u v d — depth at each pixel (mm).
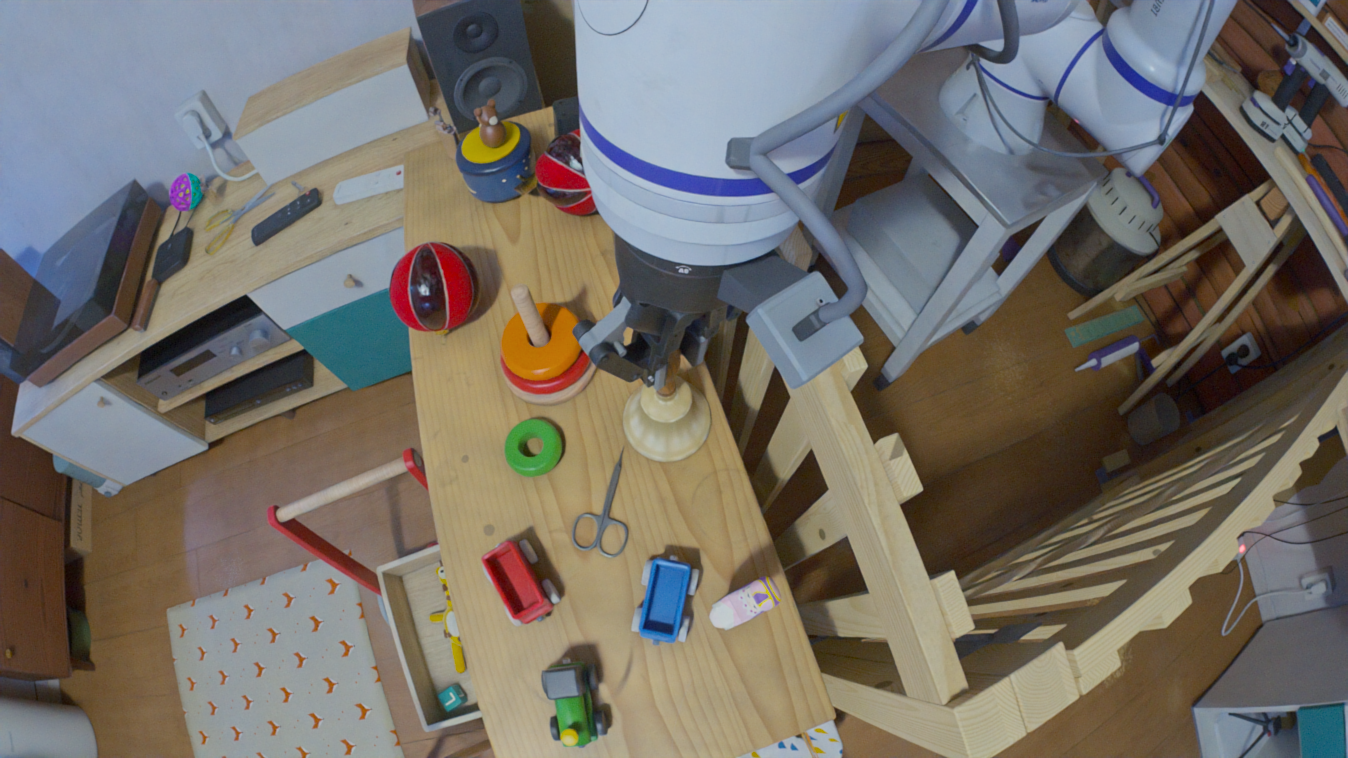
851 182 1571
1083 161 795
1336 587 764
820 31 118
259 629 1011
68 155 556
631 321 278
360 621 1048
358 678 998
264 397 1093
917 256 1074
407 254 476
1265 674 808
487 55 708
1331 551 794
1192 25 351
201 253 762
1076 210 888
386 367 1137
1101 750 960
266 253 757
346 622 1044
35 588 693
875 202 1126
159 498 1109
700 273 232
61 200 617
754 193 173
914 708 340
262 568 1073
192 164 816
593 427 510
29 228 585
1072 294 1463
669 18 116
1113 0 804
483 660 426
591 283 571
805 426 419
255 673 967
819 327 199
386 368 1140
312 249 758
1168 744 943
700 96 136
